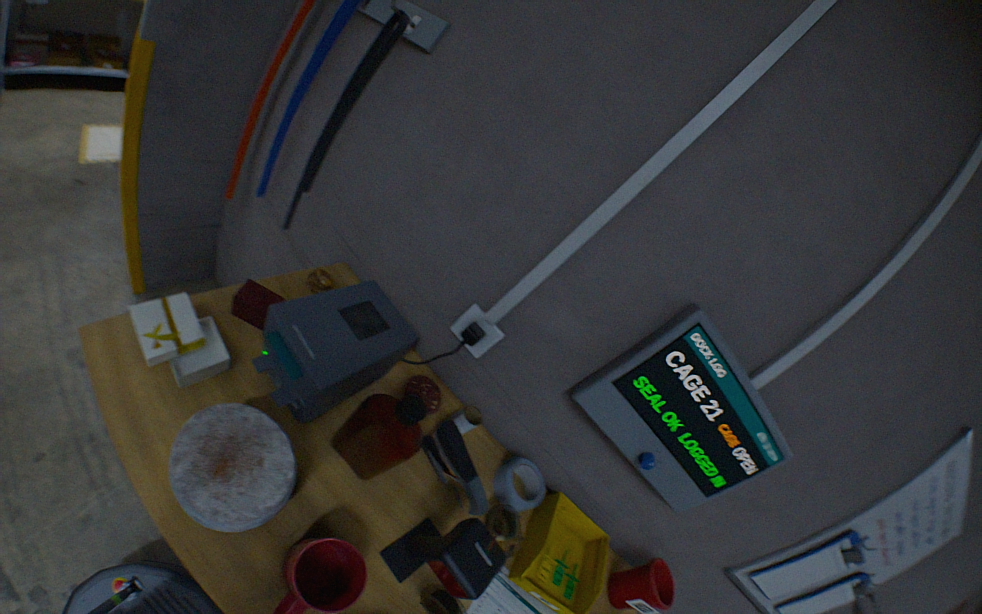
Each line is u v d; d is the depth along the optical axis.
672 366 0.390
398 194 0.559
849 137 0.218
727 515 0.437
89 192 0.708
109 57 0.773
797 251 0.305
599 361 0.482
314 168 0.561
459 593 0.205
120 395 0.195
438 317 0.595
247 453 0.227
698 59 0.291
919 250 0.190
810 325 0.315
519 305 0.516
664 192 0.374
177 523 0.171
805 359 0.327
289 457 0.258
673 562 0.520
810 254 0.296
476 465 0.532
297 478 0.311
